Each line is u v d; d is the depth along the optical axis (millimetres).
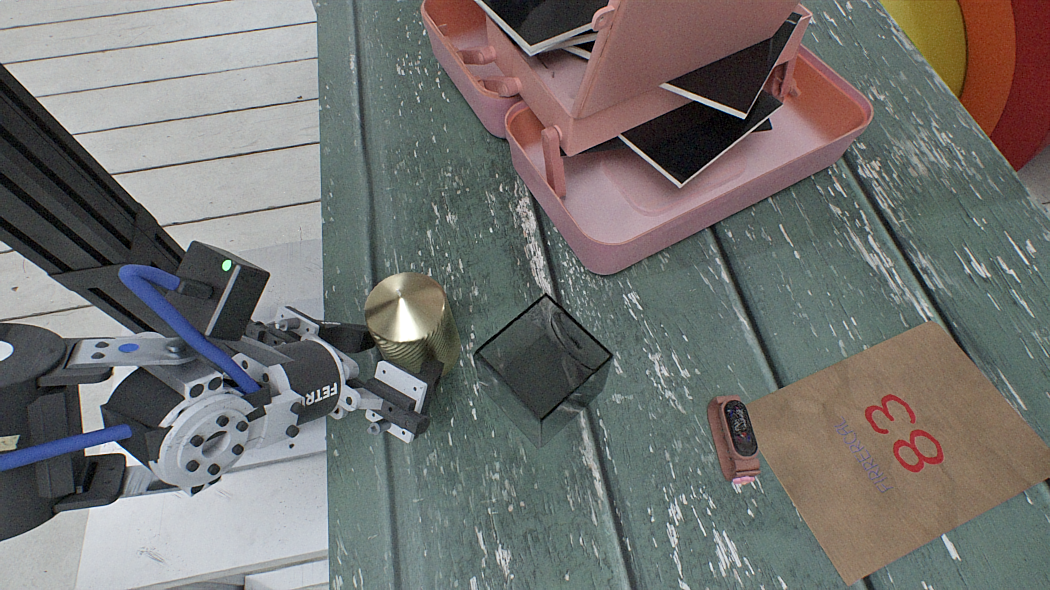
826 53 717
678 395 506
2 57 1824
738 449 438
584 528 455
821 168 600
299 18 1892
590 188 618
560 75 533
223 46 1831
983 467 470
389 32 756
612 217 599
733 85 499
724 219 598
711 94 495
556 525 456
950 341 524
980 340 526
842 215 597
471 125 671
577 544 449
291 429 356
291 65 1781
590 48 522
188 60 1802
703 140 541
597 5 510
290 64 1784
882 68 702
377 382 413
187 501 697
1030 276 557
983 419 489
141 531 682
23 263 1440
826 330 534
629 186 608
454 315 550
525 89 557
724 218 598
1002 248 573
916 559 440
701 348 528
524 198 617
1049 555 439
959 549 443
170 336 574
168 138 1641
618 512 460
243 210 1510
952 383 505
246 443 336
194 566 662
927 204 601
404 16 771
